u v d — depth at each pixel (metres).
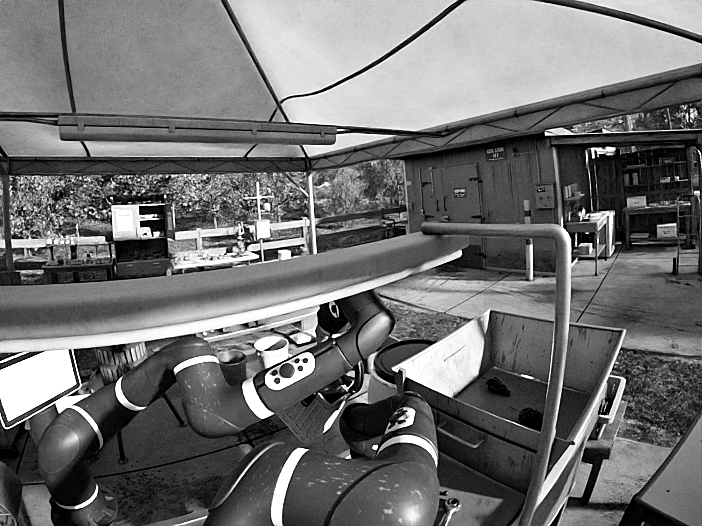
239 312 0.405
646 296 2.835
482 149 5.854
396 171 15.630
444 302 4.326
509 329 1.254
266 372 0.548
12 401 0.398
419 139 2.334
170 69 1.734
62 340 0.276
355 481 0.236
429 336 3.312
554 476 0.518
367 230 7.817
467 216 6.014
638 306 2.683
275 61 1.973
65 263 3.815
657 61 0.988
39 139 1.913
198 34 1.630
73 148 2.180
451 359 1.133
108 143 2.192
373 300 0.626
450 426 0.752
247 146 2.960
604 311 2.871
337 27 1.480
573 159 5.305
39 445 0.408
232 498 0.224
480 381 1.136
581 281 3.983
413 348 1.493
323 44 1.604
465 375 1.131
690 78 0.913
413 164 7.353
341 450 1.669
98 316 0.300
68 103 1.645
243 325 2.132
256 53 1.935
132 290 0.341
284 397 0.509
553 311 3.278
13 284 1.783
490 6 1.130
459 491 0.589
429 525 0.192
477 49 1.321
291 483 0.237
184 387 0.528
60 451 0.407
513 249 5.226
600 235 4.826
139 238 4.462
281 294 0.439
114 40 1.428
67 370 0.576
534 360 1.091
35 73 1.374
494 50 1.293
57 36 1.253
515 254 5.183
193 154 2.895
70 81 1.512
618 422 0.973
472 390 1.084
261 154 3.286
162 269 4.589
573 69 1.235
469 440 0.690
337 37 1.531
